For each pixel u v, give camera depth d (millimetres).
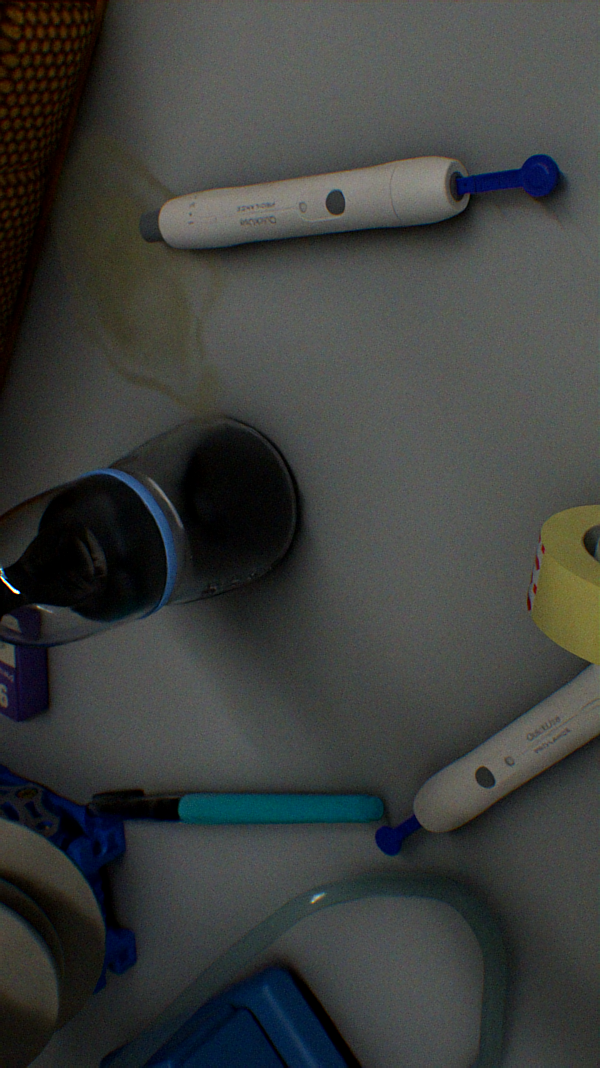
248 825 461
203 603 442
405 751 399
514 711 367
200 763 469
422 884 412
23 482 490
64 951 187
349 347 368
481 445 348
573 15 297
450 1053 426
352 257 358
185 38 374
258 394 396
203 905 493
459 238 333
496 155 320
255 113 365
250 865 467
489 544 356
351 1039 458
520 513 346
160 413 428
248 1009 456
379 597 388
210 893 488
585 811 361
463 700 378
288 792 441
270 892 464
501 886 390
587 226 309
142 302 418
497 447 345
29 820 511
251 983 459
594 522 306
